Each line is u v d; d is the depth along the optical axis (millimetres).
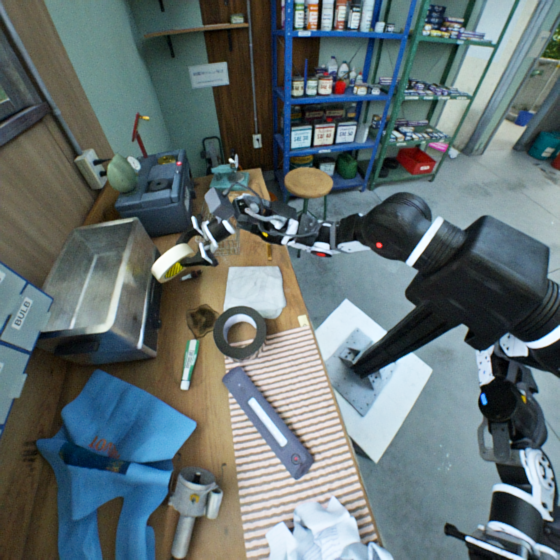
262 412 405
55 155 573
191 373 464
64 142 616
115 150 946
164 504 309
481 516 683
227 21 1427
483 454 266
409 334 451
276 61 1670
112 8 984
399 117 2245
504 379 325
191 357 492
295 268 1688
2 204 398
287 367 478
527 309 221
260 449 370
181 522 273
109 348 400
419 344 439
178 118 1843
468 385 1054
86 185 710
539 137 2726
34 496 295
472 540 194
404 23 1607
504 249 252
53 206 547
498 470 244
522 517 183
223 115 1912
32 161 489
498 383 321
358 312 959
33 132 497
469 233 297
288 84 1435
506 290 232
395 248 352
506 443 249
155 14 1305
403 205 348
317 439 378
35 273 457
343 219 491
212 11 1366
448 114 2971
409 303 1436
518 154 2935
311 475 338
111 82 951
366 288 1540
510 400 287
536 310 229
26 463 305
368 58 1761
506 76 2136
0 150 402
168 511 302
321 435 383
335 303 1475
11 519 247
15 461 289
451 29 1373
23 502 275
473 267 254
